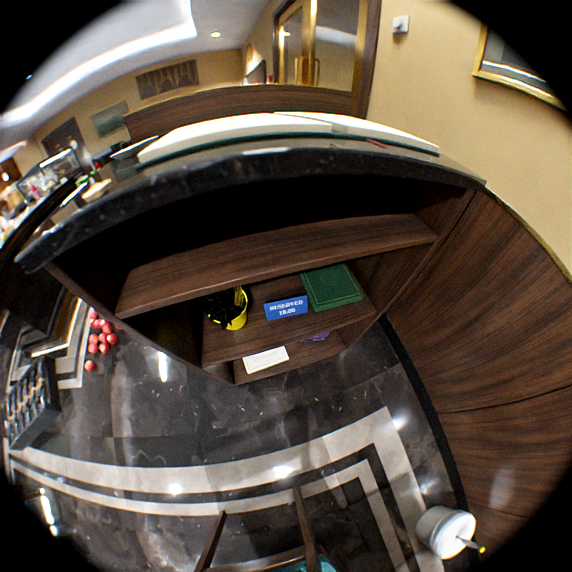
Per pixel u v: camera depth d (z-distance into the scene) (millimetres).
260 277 234
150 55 996
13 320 469
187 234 279
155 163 113
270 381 887
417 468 568
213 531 334
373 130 151
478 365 442
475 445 393
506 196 256
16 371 598
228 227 285
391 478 562
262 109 344
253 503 524
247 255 247
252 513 490
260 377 816
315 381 886
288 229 280
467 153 313
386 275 491
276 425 761
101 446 557
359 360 943
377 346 985
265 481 596
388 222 304
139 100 1852
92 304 161
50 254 82
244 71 2063
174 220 308
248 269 232
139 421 702
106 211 90
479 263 405
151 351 946
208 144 122
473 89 166
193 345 467
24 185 1326
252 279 232
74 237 88
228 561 292
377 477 578
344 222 295
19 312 506
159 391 816
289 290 625
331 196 350
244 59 1797
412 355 817
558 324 160
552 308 180
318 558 171
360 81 494
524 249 245
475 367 455
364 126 155
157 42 814
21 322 528
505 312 334
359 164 127
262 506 517
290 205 324
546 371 182
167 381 854
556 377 146
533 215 196
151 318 292
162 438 671
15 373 582
